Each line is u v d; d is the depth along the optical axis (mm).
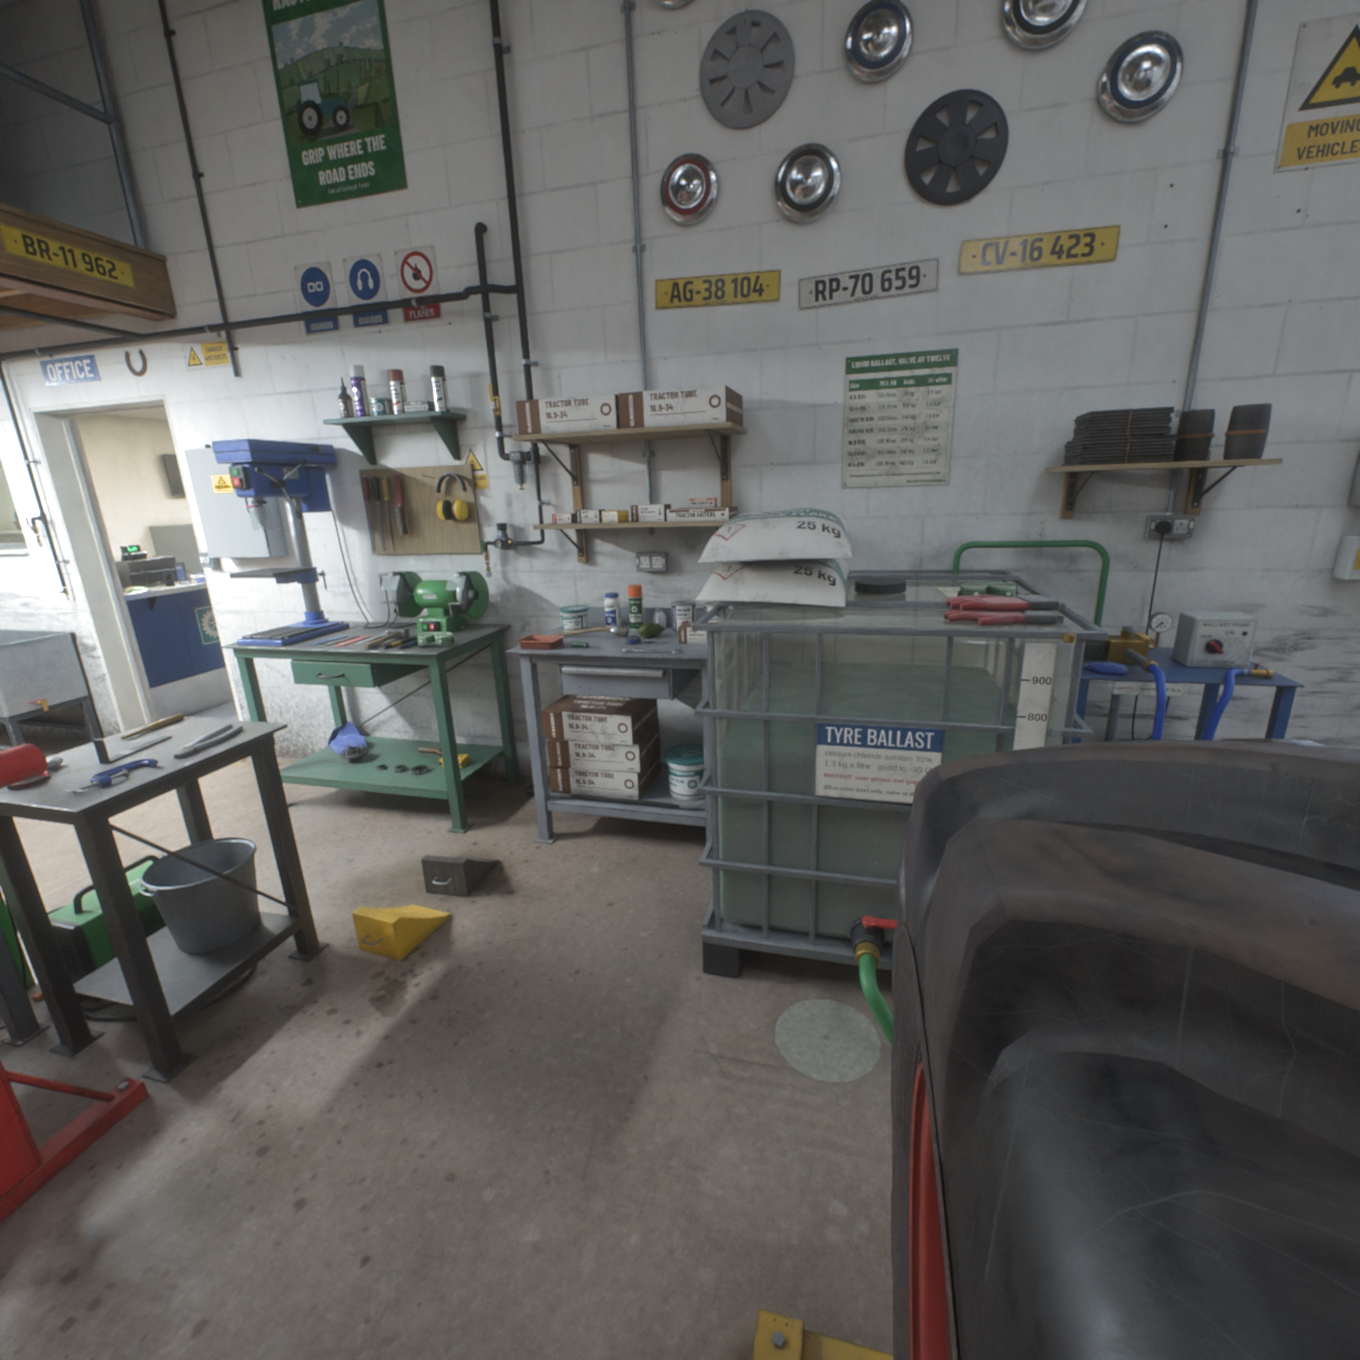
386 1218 1406
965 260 2408
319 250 3040
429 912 2401
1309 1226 165
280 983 2110
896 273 2475
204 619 4991
